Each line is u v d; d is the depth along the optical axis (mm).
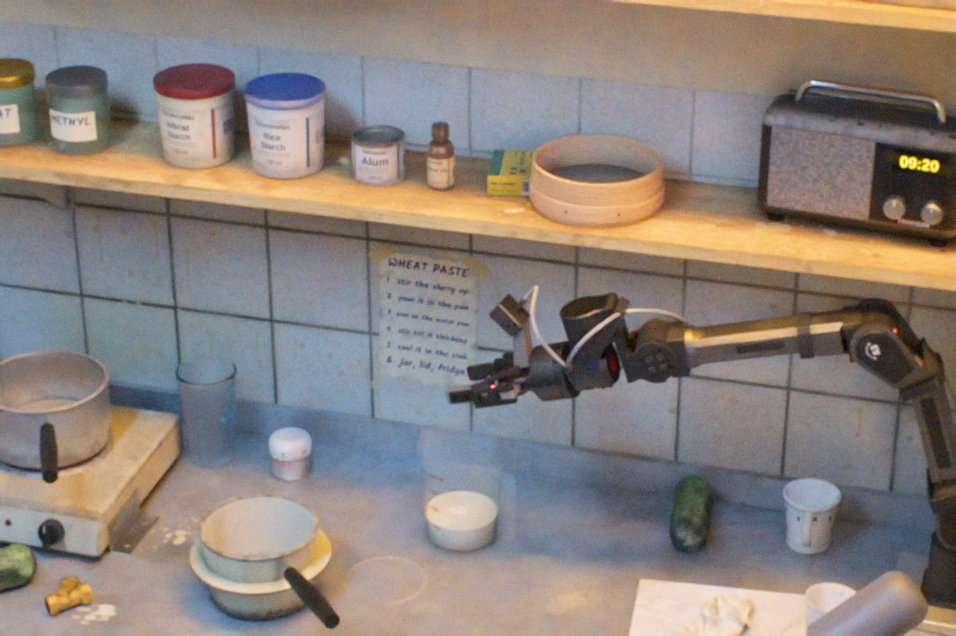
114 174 2845
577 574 2866
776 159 2655
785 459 2983
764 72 2732
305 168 2828
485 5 2795
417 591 2830
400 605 2802
